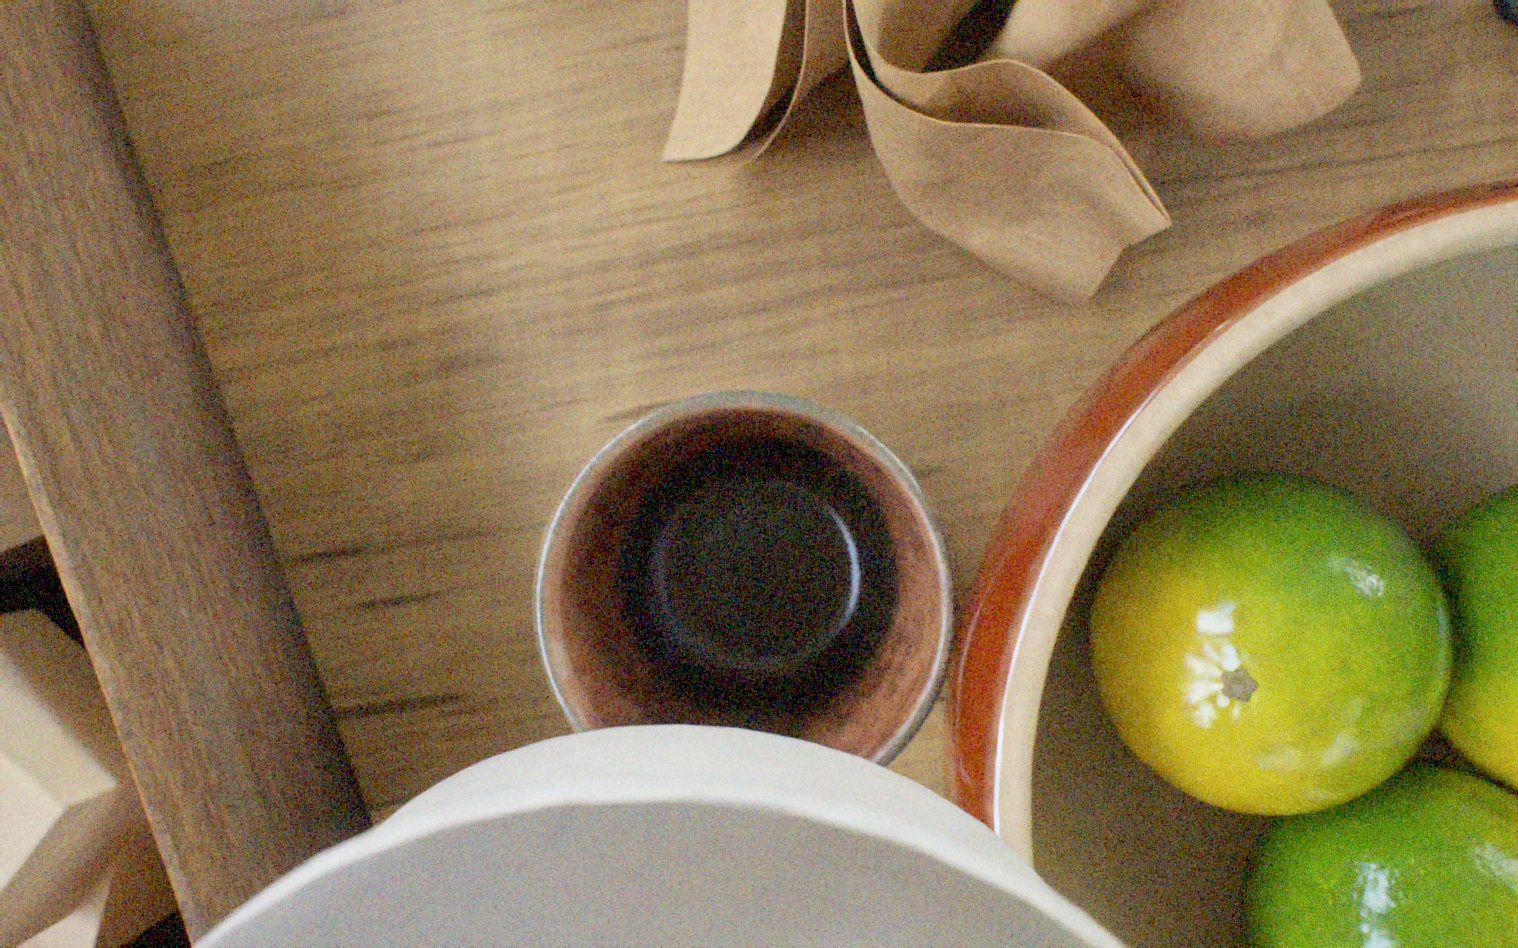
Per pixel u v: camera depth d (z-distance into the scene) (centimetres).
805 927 5.2
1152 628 24.3
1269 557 23.5
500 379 32.7
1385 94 31.3
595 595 28.4
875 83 26.5
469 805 6.7
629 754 10.5
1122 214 25.9
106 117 32.0
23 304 25.6
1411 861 24.2
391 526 33.0
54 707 25.2
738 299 32.3
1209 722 23.7
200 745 26.3
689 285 32.4
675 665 31.0
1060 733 28.4
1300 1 25.7
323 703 32.7
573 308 32.6
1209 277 31.6
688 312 32.4
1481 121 31.1
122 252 30.4
